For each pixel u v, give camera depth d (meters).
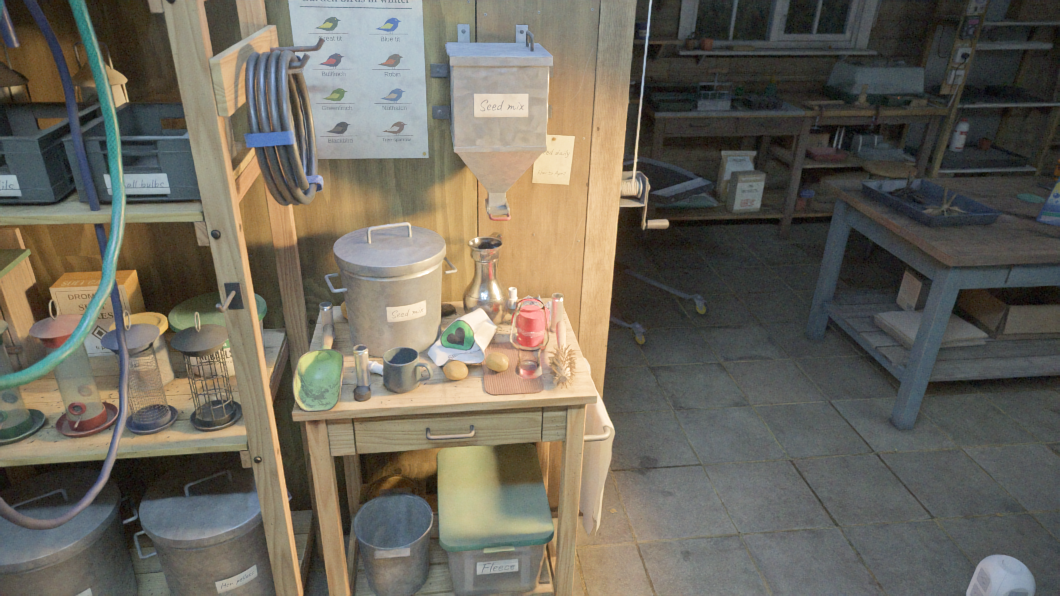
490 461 2.110
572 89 1.796
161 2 1.096
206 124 1.178
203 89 1.154
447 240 1.935
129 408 1.574
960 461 2.779
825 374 3.316
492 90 1.561
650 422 2.949
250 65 1.250
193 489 1.770
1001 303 3.107
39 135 1.212
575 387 1.631
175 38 1.115
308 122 1.483
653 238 4.793
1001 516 2.512
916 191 3.073
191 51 1.127
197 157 1.200
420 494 2.117
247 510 1.722
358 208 1.862
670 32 4.690
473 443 1.651
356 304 1.676
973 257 2.547
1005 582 2.018
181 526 1.671
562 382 1.616
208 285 1.905
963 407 3.105
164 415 1.514
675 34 4.700
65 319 1.410
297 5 1.629
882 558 2.328
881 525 2.460
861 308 3.397
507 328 1.873
